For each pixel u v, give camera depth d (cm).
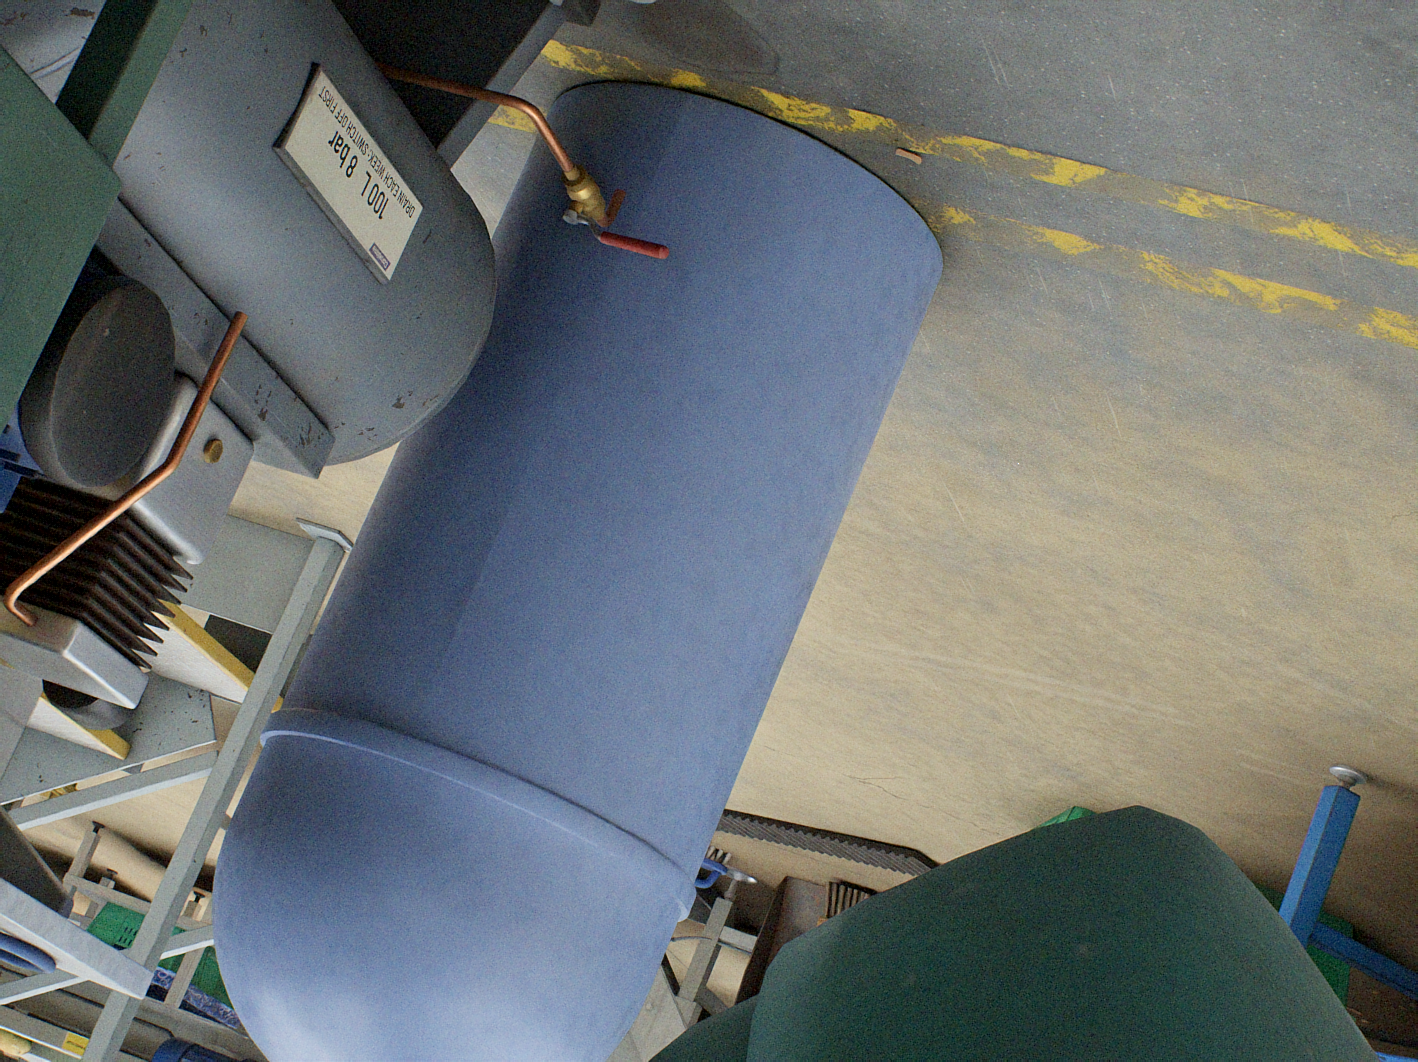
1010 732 521.5
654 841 320.7
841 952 5.8
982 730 527.1
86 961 299.9
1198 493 386.6
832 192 332.6
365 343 301.3
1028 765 536.6
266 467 548.4
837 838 642.2
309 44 276.1
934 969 5.6
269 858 316.3
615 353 324.9
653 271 327.3
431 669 316.6
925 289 345.6
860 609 488.9
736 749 331.1
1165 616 435.1
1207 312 335.9
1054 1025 5.4
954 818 592.9
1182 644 443.6
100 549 289.4
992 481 411.3
